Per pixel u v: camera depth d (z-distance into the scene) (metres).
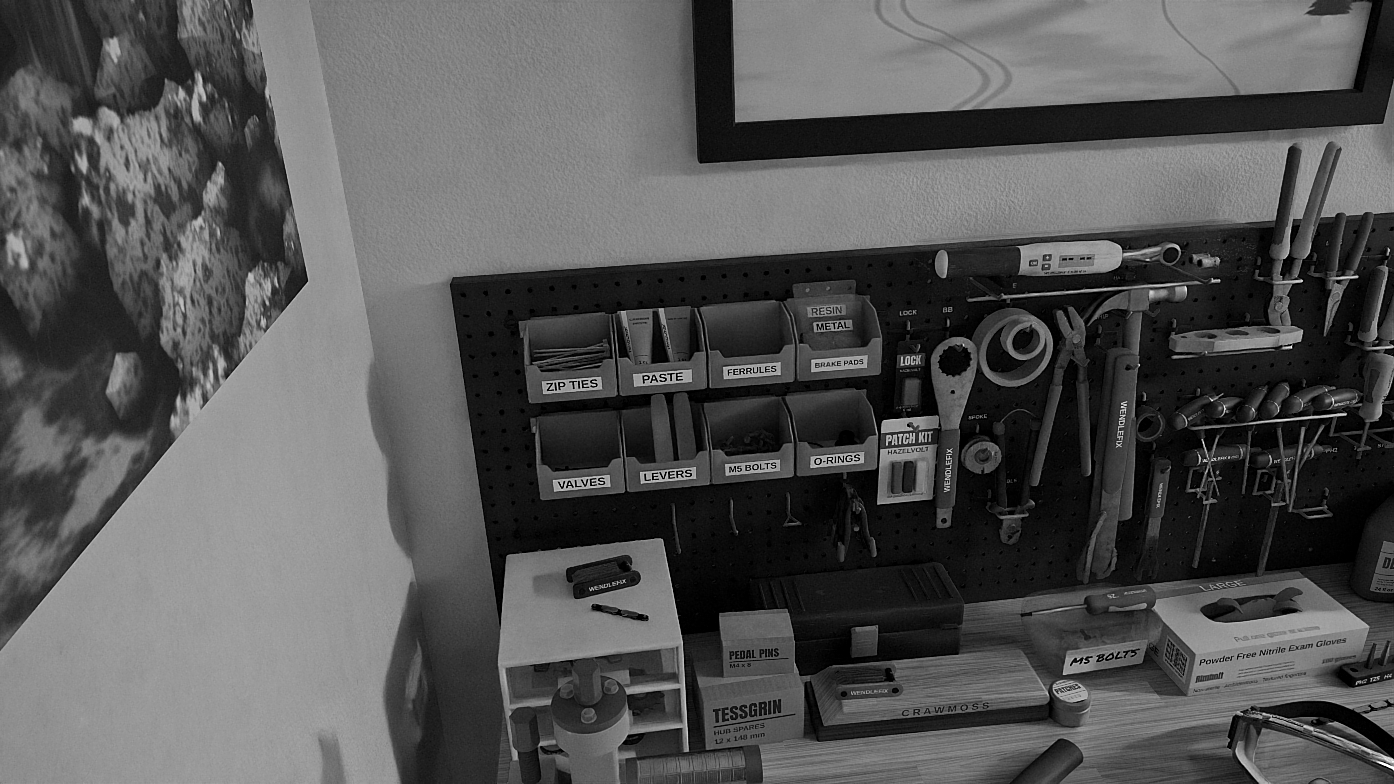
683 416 1.194
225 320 0.626
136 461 0.494
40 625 0.460
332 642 0.913
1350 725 1.150
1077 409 1.296
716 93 1.081
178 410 0.547
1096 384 1.285
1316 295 1.274
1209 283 1.141
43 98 0.435
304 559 0.852
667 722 1.114
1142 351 1.274
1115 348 1.209
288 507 0.822
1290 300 1.272
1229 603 1.255
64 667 0.477
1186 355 1.221
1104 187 1.209
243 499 0.724
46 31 0.442
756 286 1.170
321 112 1.028
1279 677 1.230
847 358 1.123
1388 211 1.273
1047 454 1.319
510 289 1.133
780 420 1.224
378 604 1.096
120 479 0.476
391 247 1.126
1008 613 1.379
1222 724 1.169
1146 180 1.213
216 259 0.619
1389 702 1.186
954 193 1.187
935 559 1.363
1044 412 1.248
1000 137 1.142
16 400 0.397
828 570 1.347
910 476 1.261
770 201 1.162
